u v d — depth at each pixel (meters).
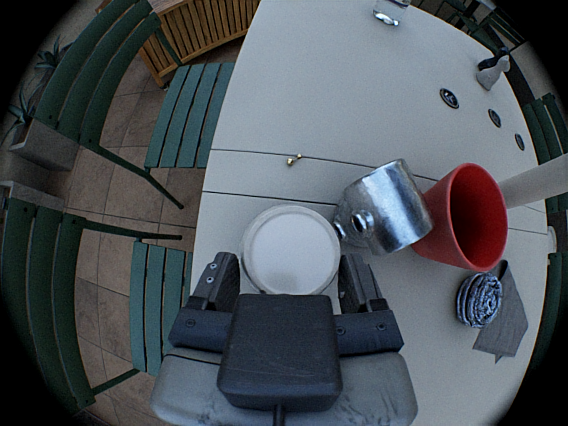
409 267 0.239
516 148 0.294
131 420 0.724
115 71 0.364
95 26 0.239
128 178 0.995
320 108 0.269
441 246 0.171
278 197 0.246
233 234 0.236
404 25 0.331
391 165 0.150
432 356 0.219
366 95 0.278
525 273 0.246
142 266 0.506
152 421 0.746
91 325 0.835
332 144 0.260
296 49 0.288
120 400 0.752
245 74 0.274
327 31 0.302
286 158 0.254
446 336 0.224
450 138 0.277
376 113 0.273
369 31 0.312
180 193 0.996
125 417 0.722
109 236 0.937
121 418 0.714
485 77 0.293
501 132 0.296
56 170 0.951
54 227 0.254
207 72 0.618
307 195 0.248
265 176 0.249
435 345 0.222
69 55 0.210
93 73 0.298
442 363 0.217
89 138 0.329
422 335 0.224
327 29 0.304
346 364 0.064
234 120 0.260
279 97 0.269
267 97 0.268
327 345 0.052
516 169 0.283
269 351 0.051
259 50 0.285
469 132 0.284
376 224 0.157
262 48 0.286
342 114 0.269
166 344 0.473
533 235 0.261
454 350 0.220
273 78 0.274
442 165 0.266
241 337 0.055
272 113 0.264
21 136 0.579
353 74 0.284
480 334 0.223
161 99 1.085
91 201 0.961
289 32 0.296
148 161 0.556
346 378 0.059
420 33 0.331
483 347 0.219
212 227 0.236
